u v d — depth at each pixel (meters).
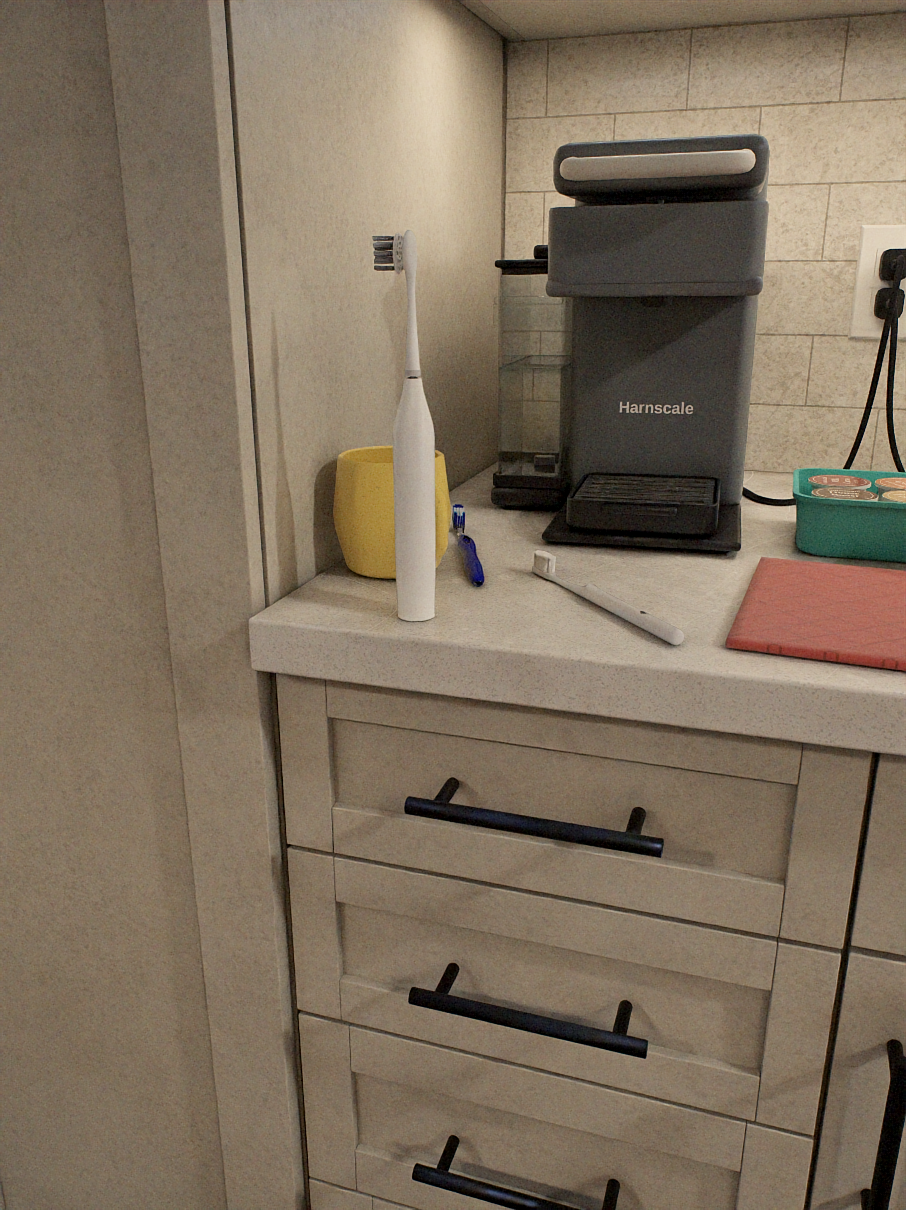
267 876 0.749
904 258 0.955
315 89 0.684
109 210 0.627
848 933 0.650
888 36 0.973
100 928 0.837
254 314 0.637
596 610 0.676
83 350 0.666
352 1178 0.844
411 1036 0.772
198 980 0.819
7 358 0.687
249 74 0.603
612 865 0.667
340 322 0.759
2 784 0.821
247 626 0.684
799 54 1.001
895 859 0.603
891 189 1.012
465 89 0.975
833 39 0.988
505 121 1.114
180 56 0.574
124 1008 0.859
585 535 0.822
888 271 1.001
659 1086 0.712
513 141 1.113
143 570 0.707
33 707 0.782
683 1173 0.739
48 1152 0.960
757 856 0.640
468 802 0.697
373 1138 0.832
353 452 0.765
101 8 0.588
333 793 0.729
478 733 0.668
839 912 0.625
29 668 0.771
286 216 0.664
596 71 1.064
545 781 0.672
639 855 0.666
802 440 1.114
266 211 0.638
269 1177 0.856
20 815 0.825
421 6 0.848
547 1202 0.731
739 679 0.568
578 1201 0.781
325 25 0.689
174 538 0.680
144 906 0.812
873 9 0.960
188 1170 0.900
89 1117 0.922
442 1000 0.697
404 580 0.646
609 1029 0.720
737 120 1.036
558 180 0.742
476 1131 0.792
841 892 0.620
